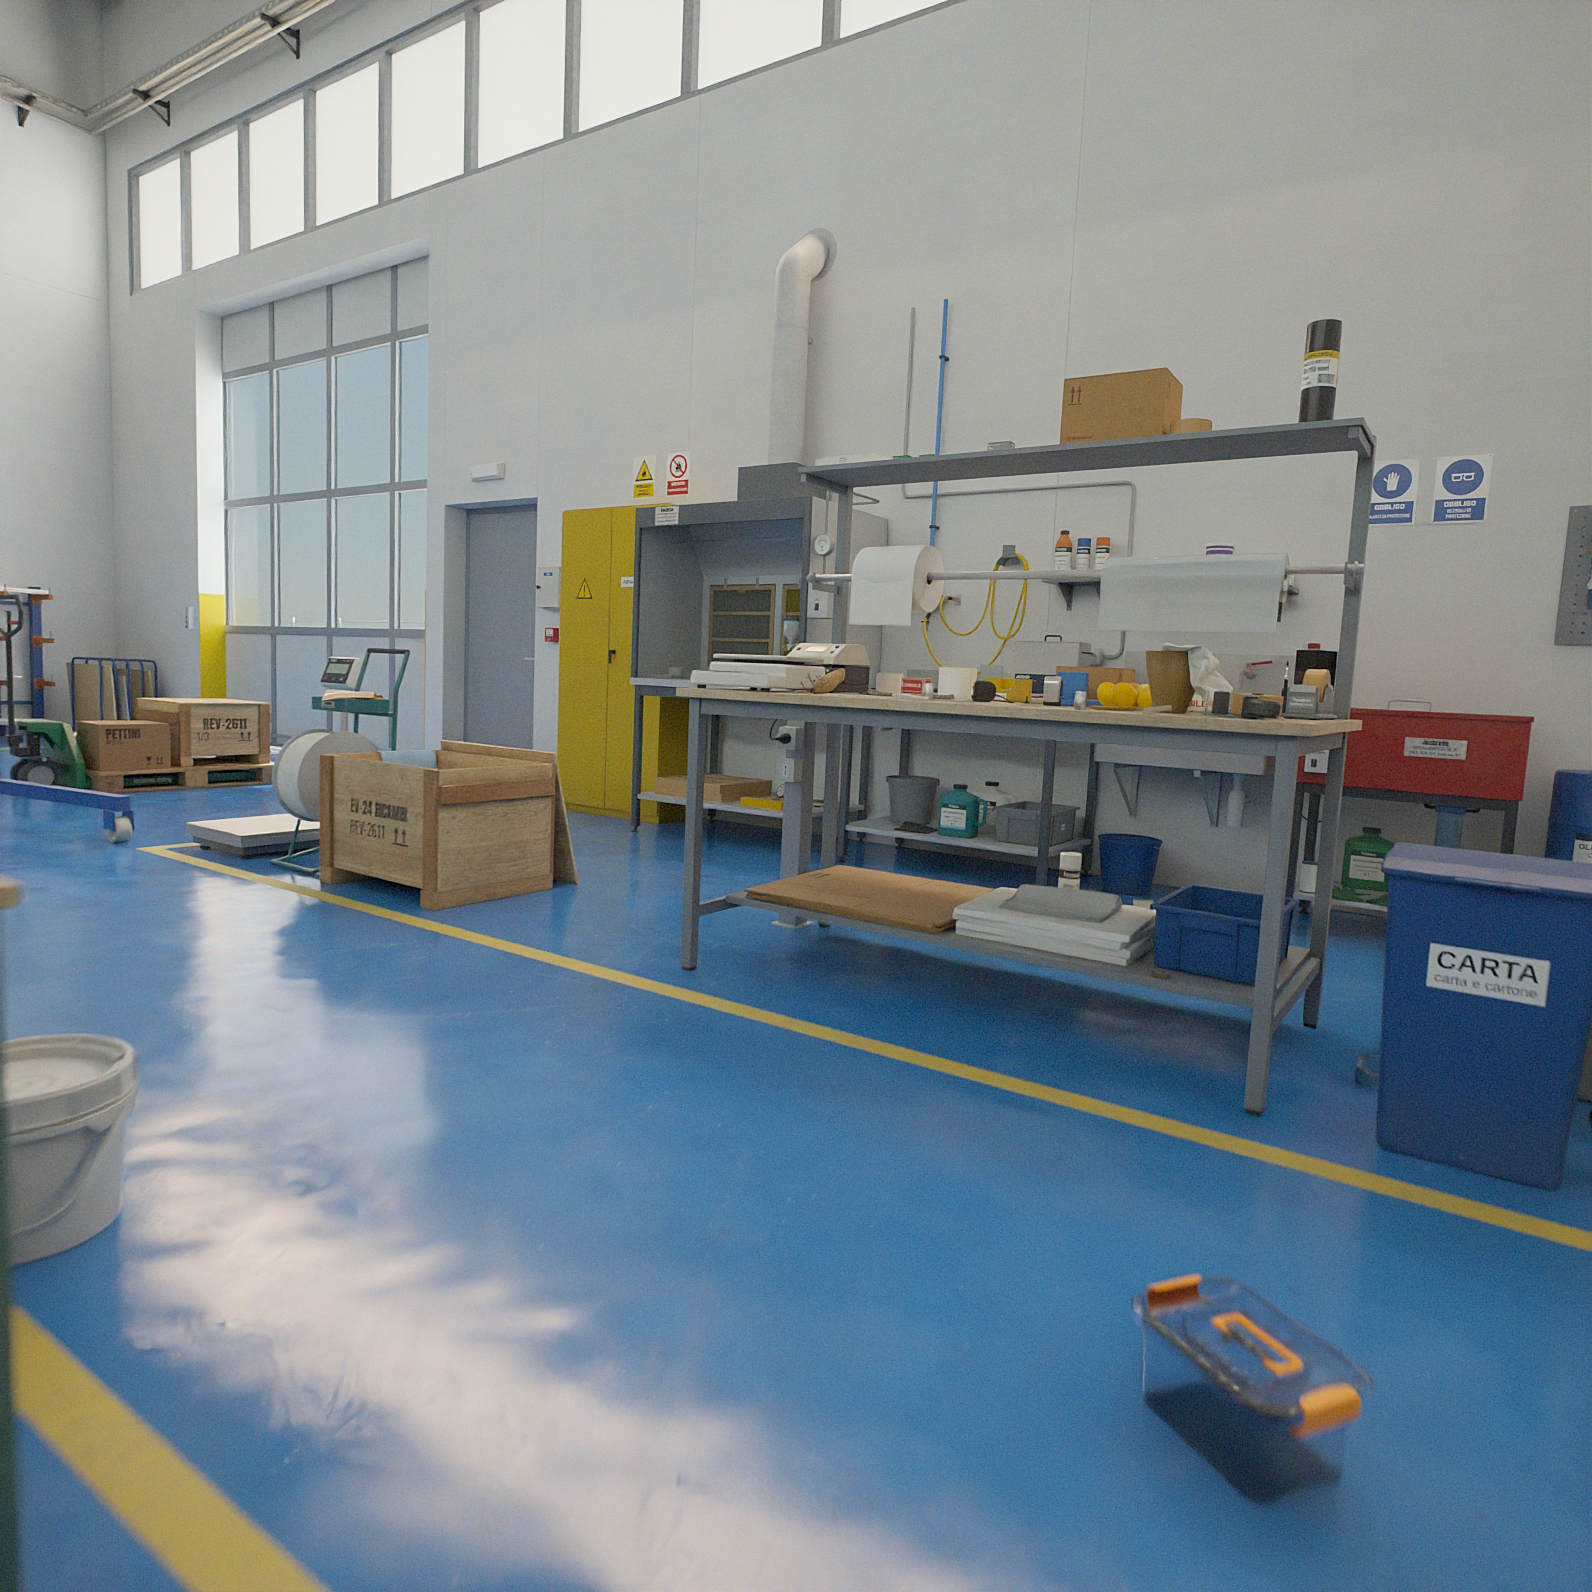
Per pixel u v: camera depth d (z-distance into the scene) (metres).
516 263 7.537
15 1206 1.588
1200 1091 2.522
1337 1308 1.648
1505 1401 1.445
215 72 9.621
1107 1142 2.214
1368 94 4.511
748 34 6.433
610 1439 1.297
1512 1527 1.223
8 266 10.300
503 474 7.732
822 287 6.107
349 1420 1.309
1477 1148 2.141
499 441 7.751
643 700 6.067
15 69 10.196
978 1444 1.317
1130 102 5.070
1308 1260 1.785
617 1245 1.733
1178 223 4.979
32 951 3.225
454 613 8.323
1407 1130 2.211
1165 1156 2.160
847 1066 2.580
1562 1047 2.041
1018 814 4.999
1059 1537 1.179
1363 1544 1.189
